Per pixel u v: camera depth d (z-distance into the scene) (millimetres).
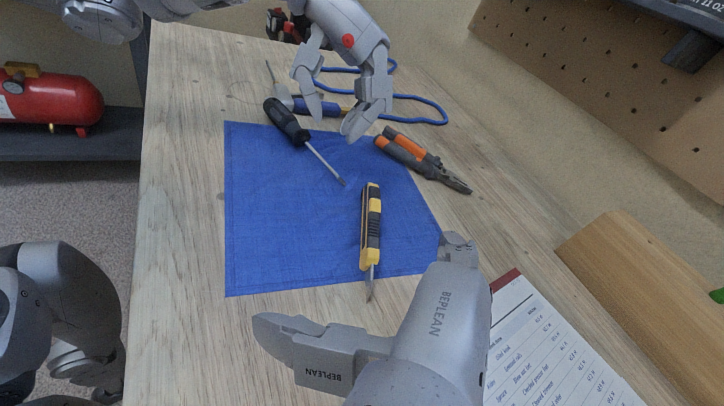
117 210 1255
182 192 332
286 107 462
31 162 1282
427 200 463
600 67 521
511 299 368
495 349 313
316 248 335
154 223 297
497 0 682
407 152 493
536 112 646
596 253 422
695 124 428
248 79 545
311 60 299
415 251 380
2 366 299
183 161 364
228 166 379
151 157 352
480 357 128
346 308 299
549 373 313
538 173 653
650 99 468
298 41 1158
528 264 433
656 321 371
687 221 458
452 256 195
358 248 354
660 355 370
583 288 435
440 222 437
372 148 514
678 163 446
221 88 498
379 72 288
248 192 360
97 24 283
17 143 1098
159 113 409
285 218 351
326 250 337
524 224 502
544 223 524
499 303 358
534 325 351
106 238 1162
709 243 440
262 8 1378
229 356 239
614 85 506
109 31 293
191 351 233
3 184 1181
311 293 298
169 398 210
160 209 309
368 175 458
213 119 436
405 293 333
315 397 238
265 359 246
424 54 938
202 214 321
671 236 475
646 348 381
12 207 1132
